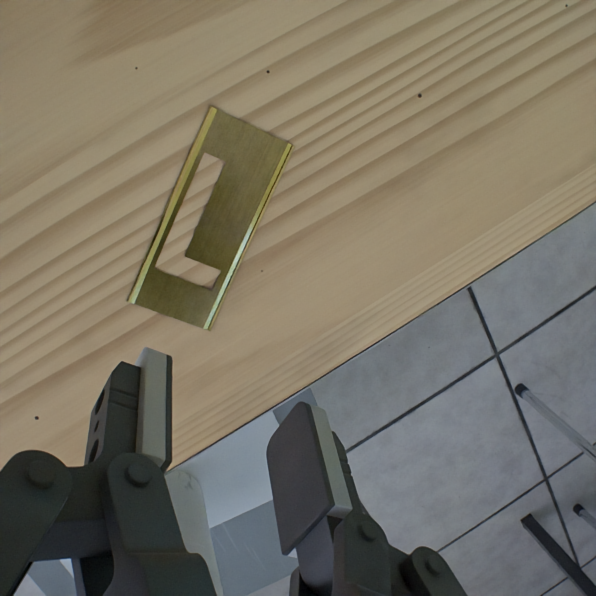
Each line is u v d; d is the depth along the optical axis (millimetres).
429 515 1357
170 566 97
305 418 165
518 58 260
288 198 254
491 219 284
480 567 1471
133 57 219
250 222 252
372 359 1175
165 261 249
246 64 232
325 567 138
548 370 1310
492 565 1481
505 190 281
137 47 219
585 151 286
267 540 879
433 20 245
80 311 246
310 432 160
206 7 220
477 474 1355
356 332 284
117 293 248
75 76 216
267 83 236
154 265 248
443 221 277
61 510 105
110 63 218
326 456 154
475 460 1338
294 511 153
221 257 254
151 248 245
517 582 1536
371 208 266
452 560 1432
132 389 140
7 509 93
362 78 246
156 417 132
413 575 137
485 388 1276
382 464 1269
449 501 1359
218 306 261
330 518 143
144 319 255
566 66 268
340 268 271
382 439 1246
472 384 1263
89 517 107
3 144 217
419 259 280
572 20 261
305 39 234
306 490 151
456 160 269
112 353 256
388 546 146
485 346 1239
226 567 876
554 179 286
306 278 269
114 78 220
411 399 1232
